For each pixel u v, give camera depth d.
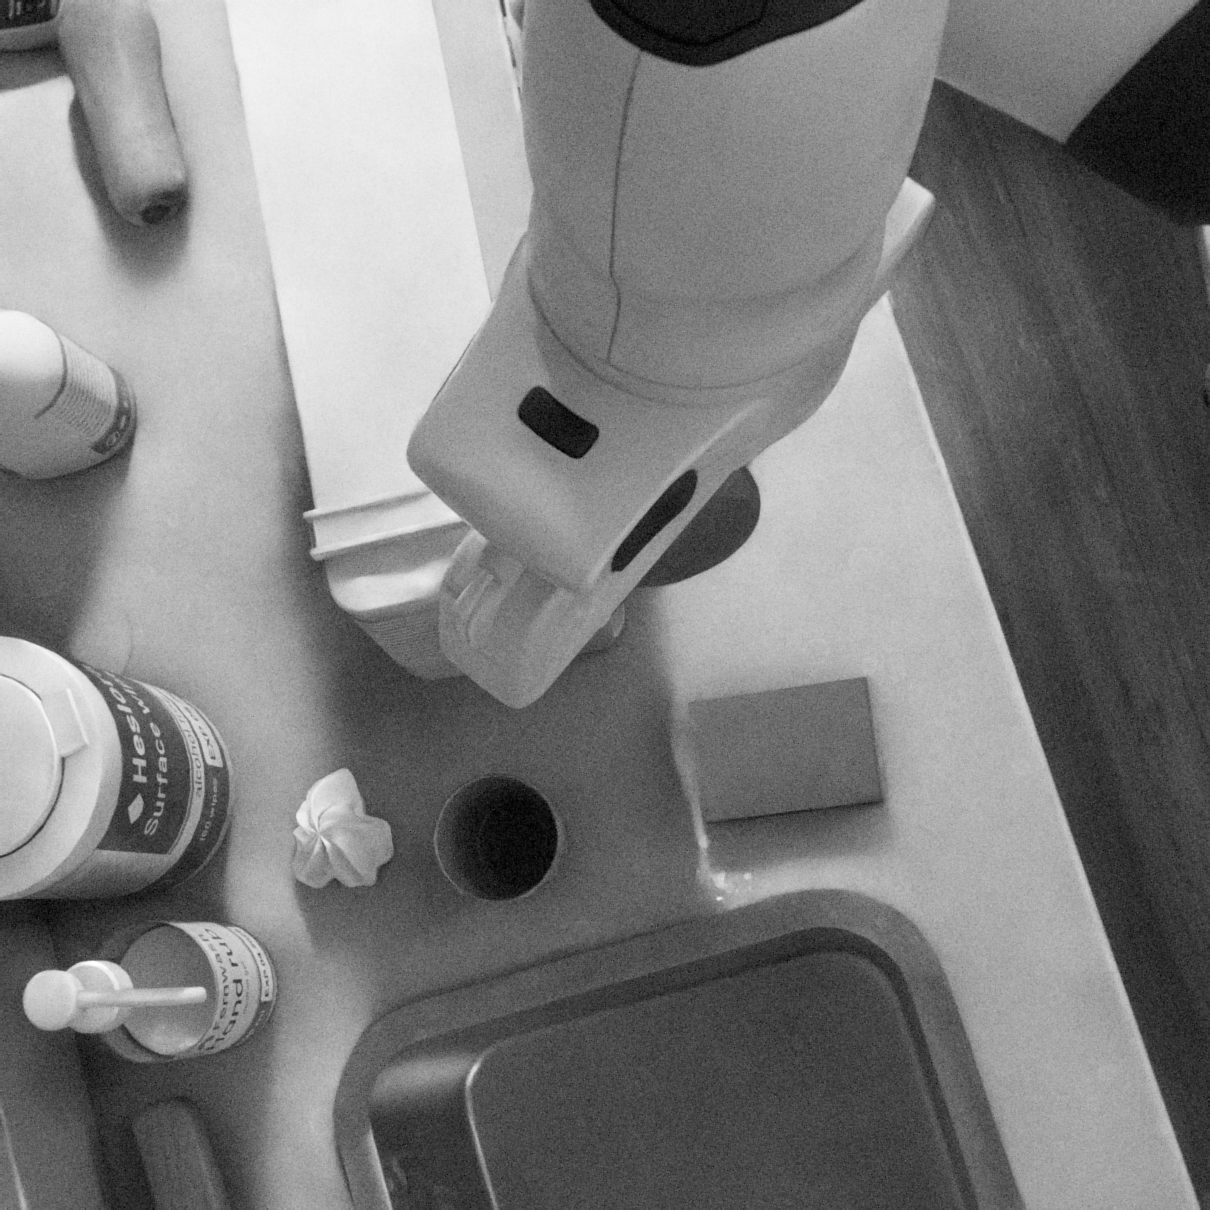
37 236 1.070
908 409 0.909
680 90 0.332
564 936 0.941
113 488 1.041
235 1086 0.989
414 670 0.909
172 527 1.028
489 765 0.960
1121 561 1.701
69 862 0.843
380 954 0.970
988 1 0.380
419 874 0.967
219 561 1.017
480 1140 1.090
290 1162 0.976
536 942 0.945
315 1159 0.972
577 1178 1.071
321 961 0.980
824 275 0.398
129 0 1.012
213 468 1.023
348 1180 0.966
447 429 0.463
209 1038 0.908
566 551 0.454
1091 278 1.729
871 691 0.893
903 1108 1.018
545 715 0.953
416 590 0.762
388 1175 0.962
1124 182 0.401
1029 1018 0.869
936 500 0.901
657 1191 1.056
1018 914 0.874
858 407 0.917
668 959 0.920
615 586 0.549
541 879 0.876
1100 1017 0.860
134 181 1.002
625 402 0.449
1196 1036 1.649
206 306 1.032
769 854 0.912
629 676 0.941
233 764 1.005
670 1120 1.057
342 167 0.787
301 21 0.798
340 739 0.987
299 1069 0.979
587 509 0.452
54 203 1.068
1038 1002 0.868
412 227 0.779
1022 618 1.723
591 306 0.427
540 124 0.374
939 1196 1.009
